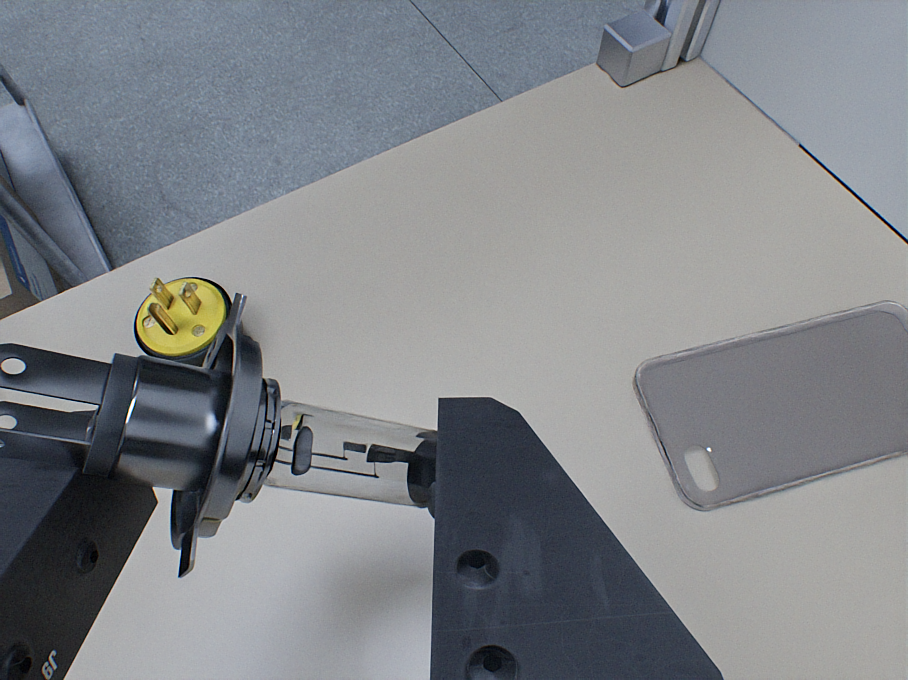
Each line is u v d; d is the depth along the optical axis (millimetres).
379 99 1649
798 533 260
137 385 105
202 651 241
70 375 102
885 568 253
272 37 1768
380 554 257
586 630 79
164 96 1662
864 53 302
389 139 1583
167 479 109
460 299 313
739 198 341
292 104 1643
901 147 307
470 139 362
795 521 262
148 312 251
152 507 134
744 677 235
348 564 255
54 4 1851
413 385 292
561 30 1772
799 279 317
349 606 248
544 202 340
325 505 266
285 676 237
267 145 1577
